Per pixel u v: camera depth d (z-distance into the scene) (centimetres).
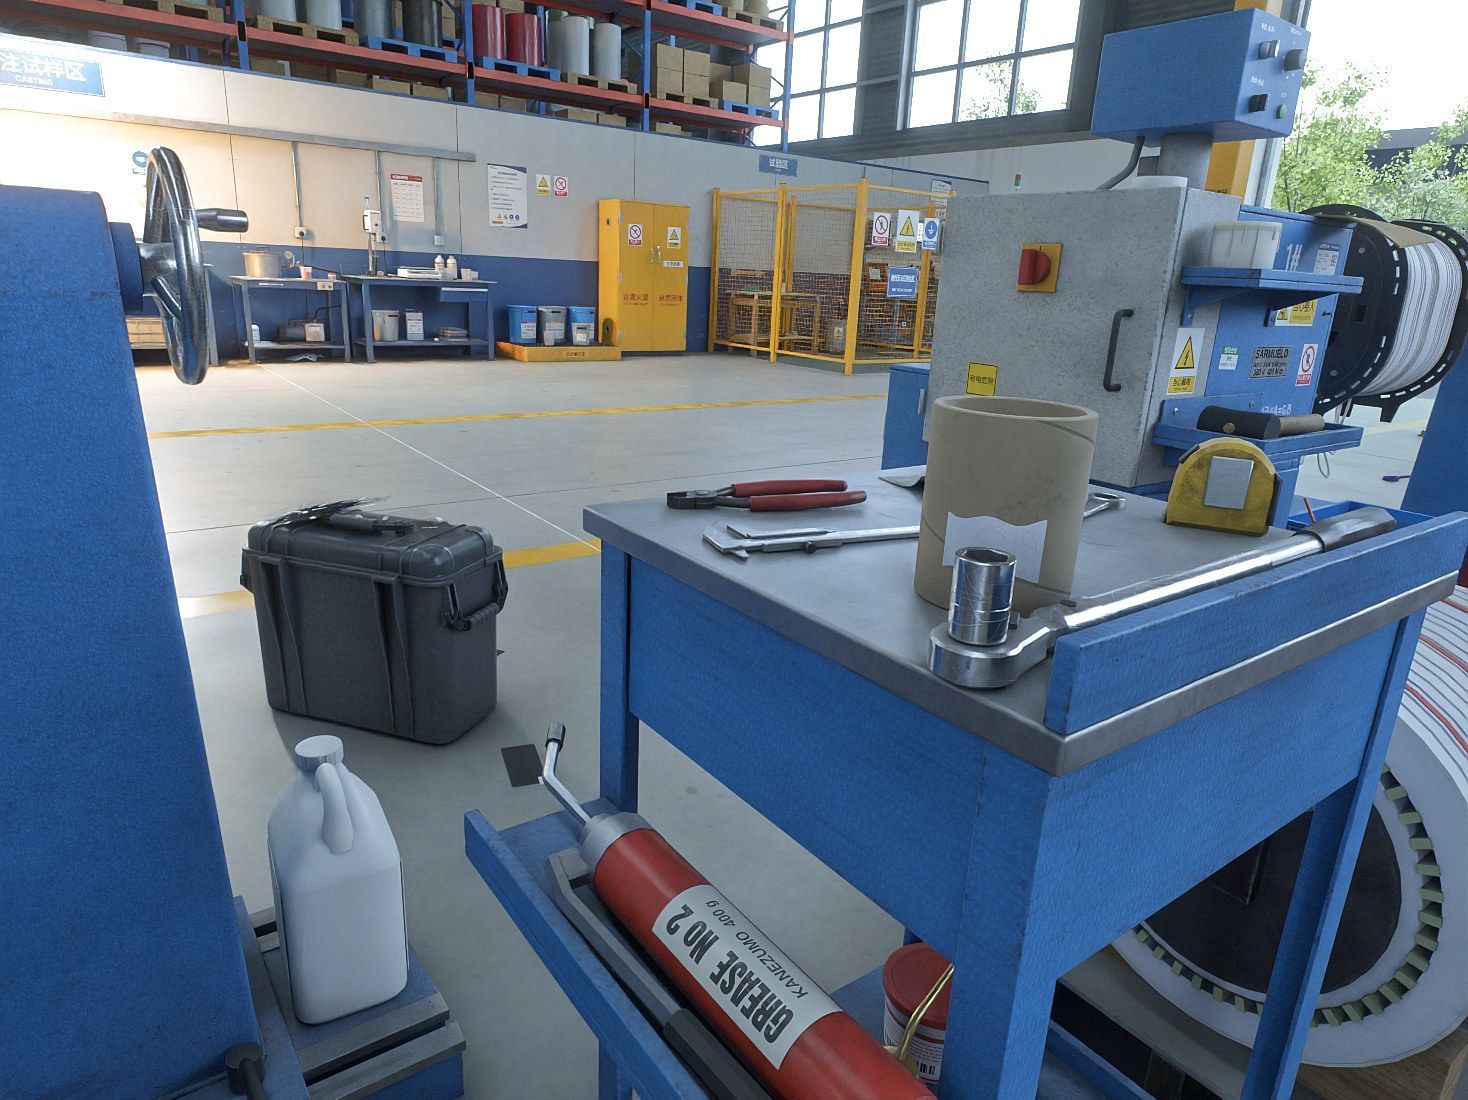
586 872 60.3
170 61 759.2
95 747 84.1
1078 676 36.5
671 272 1036.0
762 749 57.2
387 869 107.2
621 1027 49.7
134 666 84.5
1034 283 160.7
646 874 57.3
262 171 817.9
